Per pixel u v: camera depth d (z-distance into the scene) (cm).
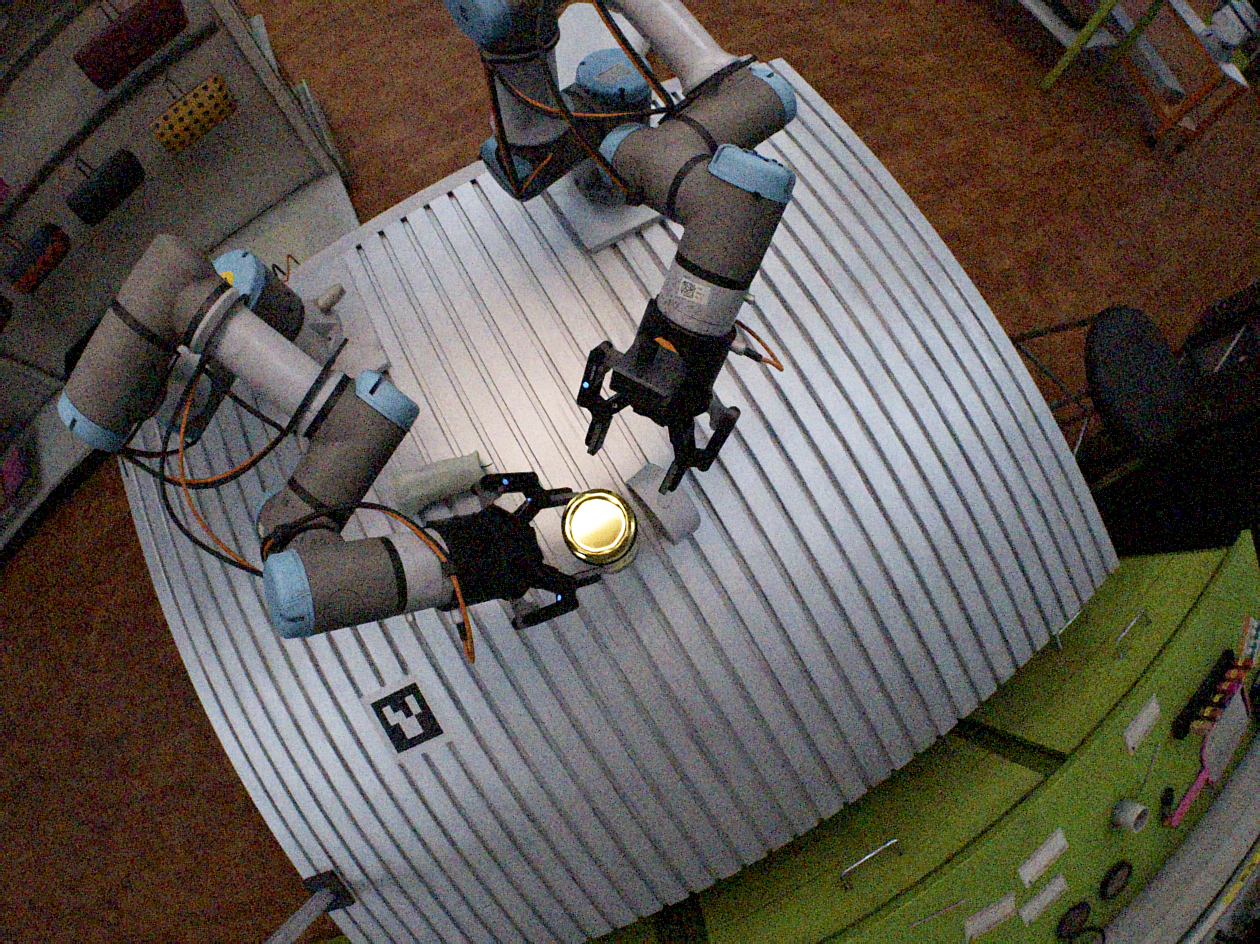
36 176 75.9
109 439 34.9
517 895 64.4
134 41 62.8
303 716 68.2
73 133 76.4
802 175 80.8
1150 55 149.3
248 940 123.4
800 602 72.0
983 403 75.9
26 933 107.6
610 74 58.3
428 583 42.9
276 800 66.0
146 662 139.2
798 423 75.7
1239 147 183.4
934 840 67.3
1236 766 55.9
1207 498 88.8
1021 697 87.0
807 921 65.8
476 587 45.6
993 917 55.0
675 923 84.5
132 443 74.4
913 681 69.3
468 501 72.9
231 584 71.9
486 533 47.0
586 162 72.2
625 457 73.8
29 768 128.9
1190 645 60.8
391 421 45.2
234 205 135.7
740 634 70.2
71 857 123.0
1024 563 71.2
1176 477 97.7
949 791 76.6
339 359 74.3
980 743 86.1
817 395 75.2
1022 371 75.8
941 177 164.5
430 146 165.6
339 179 147.6
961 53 176.7
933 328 76.7
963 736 92.1
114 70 65.1
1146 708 59.5
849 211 79.7
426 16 177.7
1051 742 69.0
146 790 131.6
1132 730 59.0
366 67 173.3
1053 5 150.8
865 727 68.0
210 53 87.7
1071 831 56.9
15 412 127.3
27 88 55.6
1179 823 55.1
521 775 67.4
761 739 68.0
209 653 69.3
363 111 169.2
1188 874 46.6
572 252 78.4
